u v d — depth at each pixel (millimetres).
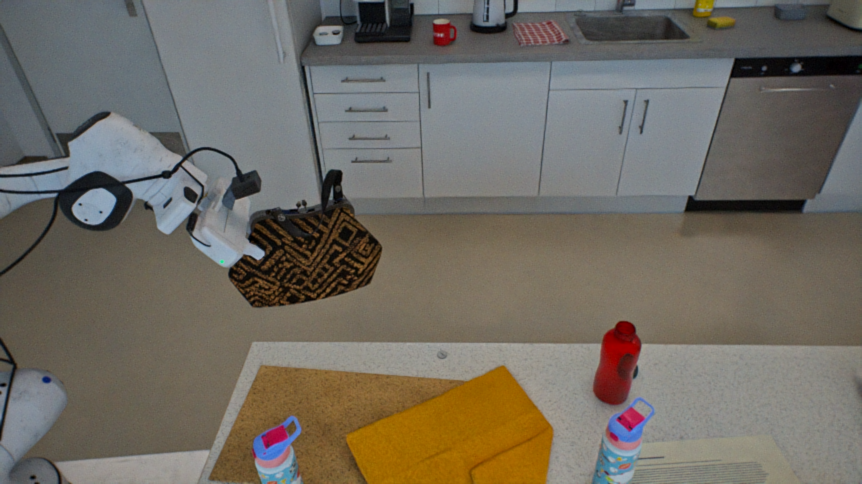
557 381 1259
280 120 2682
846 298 2497
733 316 2429
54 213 850
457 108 2678
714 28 2636
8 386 871
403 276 2704
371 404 1220
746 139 2729
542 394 1233
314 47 2616
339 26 2721
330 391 1251
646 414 1185
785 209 3042
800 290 2546
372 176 2915
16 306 2618
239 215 974
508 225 3011
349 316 2498
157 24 2439
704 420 1170
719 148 2762
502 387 1235
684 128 2697
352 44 2635
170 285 2703
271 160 2812
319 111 2713
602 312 2471
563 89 2605
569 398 1222
